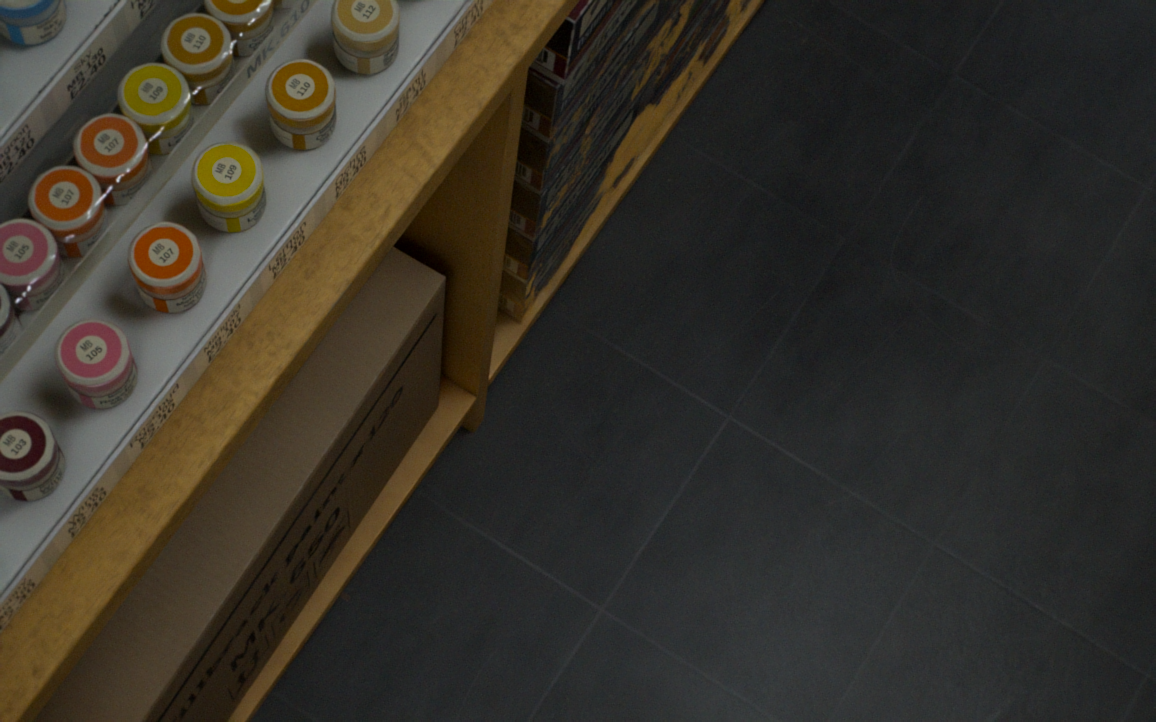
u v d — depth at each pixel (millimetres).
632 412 1877
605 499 1845
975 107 2021
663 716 1779
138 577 998
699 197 1961
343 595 1794
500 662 1785
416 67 1052
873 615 1827
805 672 1803
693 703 1785
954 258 1960
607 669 1790
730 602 1821
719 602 1820
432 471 1842
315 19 1055
